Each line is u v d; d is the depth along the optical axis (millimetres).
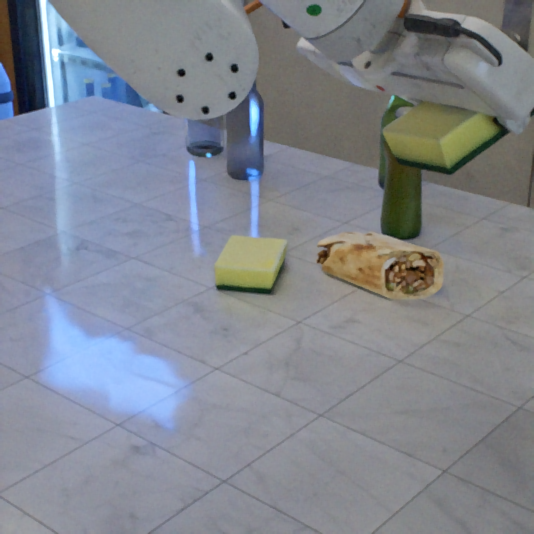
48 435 921
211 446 904
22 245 1305
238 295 1174
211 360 1040
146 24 584
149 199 1451
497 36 656
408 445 906
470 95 691
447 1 1916
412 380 1005
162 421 940
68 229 1352
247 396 978
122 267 1244
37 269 1239
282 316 1127
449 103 733
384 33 682
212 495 842
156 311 1138
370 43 684
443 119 759
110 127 1763
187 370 1022
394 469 874
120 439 914
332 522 811
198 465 879
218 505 830
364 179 1525
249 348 1062
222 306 1149
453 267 1243
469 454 894
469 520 814
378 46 721
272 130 2302
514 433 923
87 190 1484
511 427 932
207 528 805
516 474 869
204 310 1140
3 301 1162
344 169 1565
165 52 598
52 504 833
